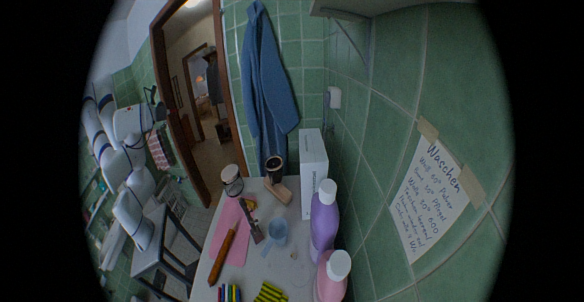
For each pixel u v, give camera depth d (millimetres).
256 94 724
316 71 758
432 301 53
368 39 212
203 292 254
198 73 4840
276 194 524
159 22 350
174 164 1116
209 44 1859
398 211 173
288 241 417
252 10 482
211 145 2830
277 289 299
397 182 183
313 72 762
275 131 893
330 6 174
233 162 2249
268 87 683
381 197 237
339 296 155
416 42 91
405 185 159
